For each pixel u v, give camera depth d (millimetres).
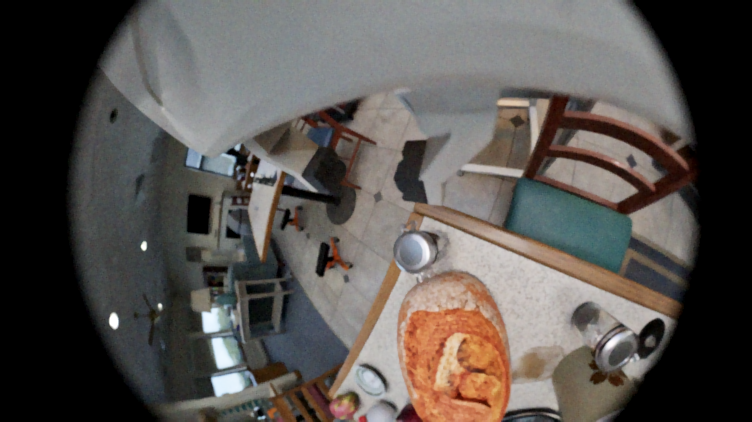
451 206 952
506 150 791
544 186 337
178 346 1210
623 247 151
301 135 70
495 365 100
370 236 1279
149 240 1307
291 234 2136
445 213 246
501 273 181
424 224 265
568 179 555
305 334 1666
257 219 923
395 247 184
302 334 1711
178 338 1371
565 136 260
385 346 258
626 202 161
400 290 267
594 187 450
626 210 159
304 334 1680
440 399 94
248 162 1739
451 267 226
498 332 125
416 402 111
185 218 2461
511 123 780
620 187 336
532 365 110
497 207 790
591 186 463
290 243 2124
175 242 2269
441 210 251
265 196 856
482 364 101
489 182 835
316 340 1513
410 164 50
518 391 102
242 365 2050
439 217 251
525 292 155
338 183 81
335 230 1544
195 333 1875
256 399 1000
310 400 620
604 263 184
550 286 135
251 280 1689
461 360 108
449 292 163
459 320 135
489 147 856
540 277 147
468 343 117
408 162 51
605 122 115
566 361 76
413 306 174
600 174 427
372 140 1348
